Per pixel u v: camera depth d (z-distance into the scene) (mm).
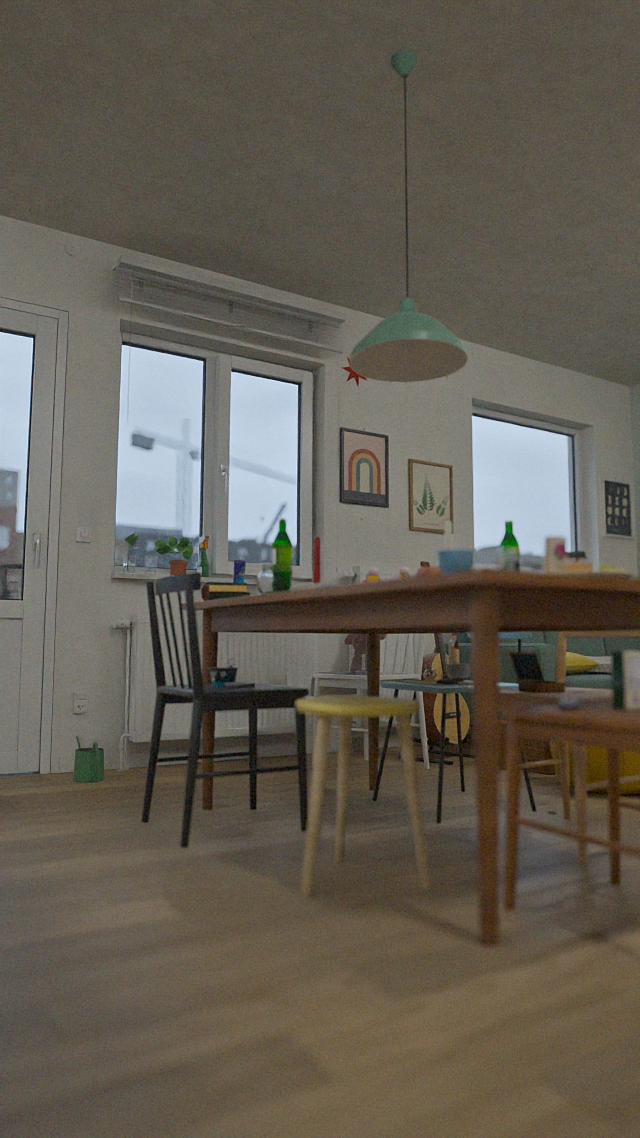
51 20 2386
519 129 2902
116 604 3640
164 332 3938
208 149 3038
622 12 2339
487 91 2700
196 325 3981
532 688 2297
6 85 2673
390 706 1812
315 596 1988
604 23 2384
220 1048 1102
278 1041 1124
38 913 1650
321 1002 1250
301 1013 1211
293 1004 1242
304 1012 1215
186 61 2565
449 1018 1196
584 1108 956
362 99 2748
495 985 1313
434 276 4098
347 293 4308
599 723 1511
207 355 4149
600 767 2957
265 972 1364
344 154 3067
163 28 2422
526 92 2702
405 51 2510
